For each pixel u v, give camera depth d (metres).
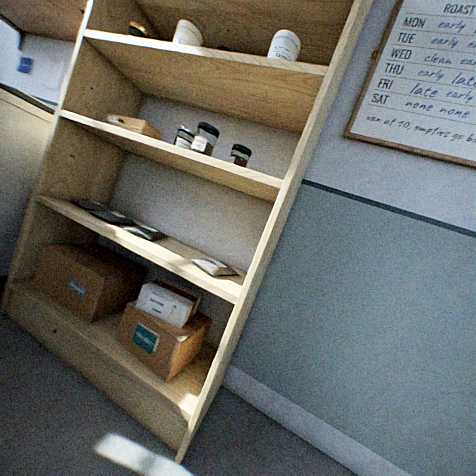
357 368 0.799
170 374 0.684
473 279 0.709
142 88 1.024
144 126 0.809
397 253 0.773
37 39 1.375
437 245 0.740
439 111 0.741
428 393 0.735
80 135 0.893
